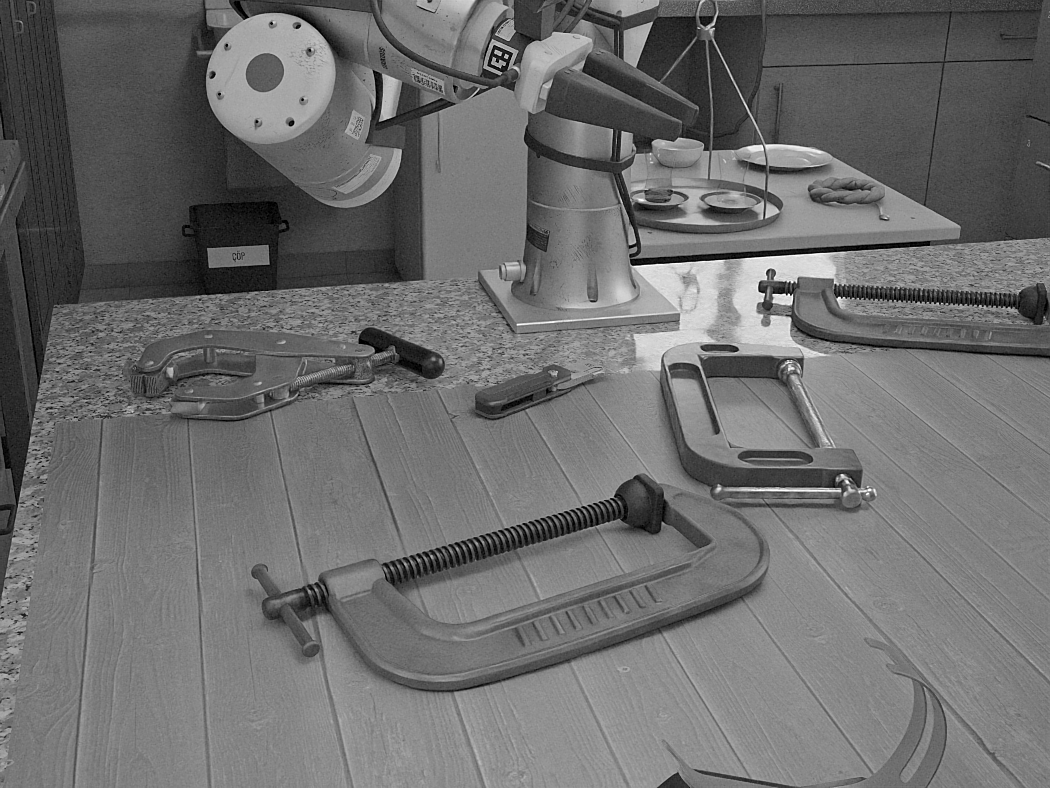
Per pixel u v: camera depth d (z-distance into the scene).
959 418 1.366
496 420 1.344
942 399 1.409
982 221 4.104
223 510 1.165
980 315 1.656
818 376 1.461
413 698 0.924
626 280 1.639
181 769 0.853
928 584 1.071
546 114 1.547
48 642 0.979
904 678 0.954
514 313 1.600
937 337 1.542
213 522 1.145
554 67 0.974
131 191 4.028
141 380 1.372
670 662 0.968
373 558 1.034
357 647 0.960
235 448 1.277
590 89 0.959
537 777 0.851
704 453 1.222
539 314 1.598
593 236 1.591
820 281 1.674
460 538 1.127
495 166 3.638
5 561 2.101
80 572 1.068
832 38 3.760
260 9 1.034
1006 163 4.045
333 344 1.439
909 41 3.818
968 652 0.985
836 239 2.267
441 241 3.685
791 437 1.318
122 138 3.962
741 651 0.982
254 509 1.167
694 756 0.872
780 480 1.204
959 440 1.318
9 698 0.922
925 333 1.551
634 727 0.899
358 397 1.391
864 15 3.756
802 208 2.399
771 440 1.311
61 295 3.324
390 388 1.421
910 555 1.112
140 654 0.967
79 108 3.901
